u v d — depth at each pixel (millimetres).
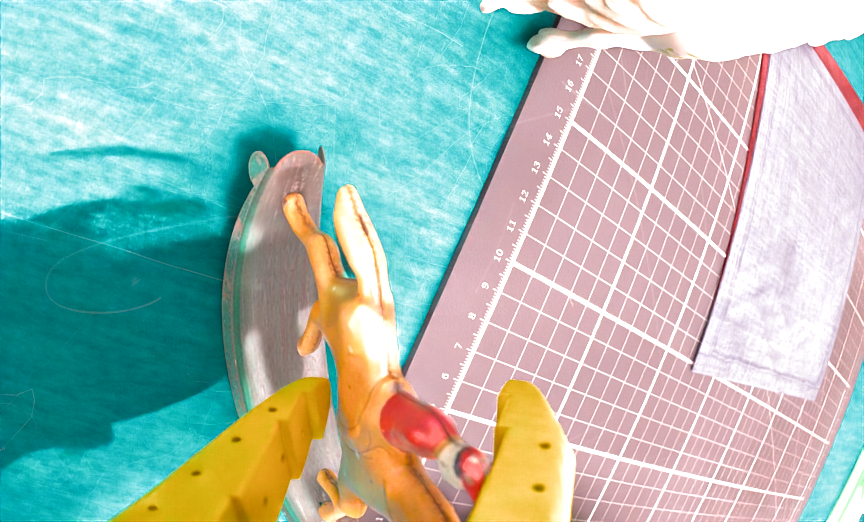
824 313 356
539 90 195
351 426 118
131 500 153
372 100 169
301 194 144
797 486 411
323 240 129
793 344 333
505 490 90
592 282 224
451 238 191
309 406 119
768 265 294
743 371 301
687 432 284
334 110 164
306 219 136
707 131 248
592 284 224
